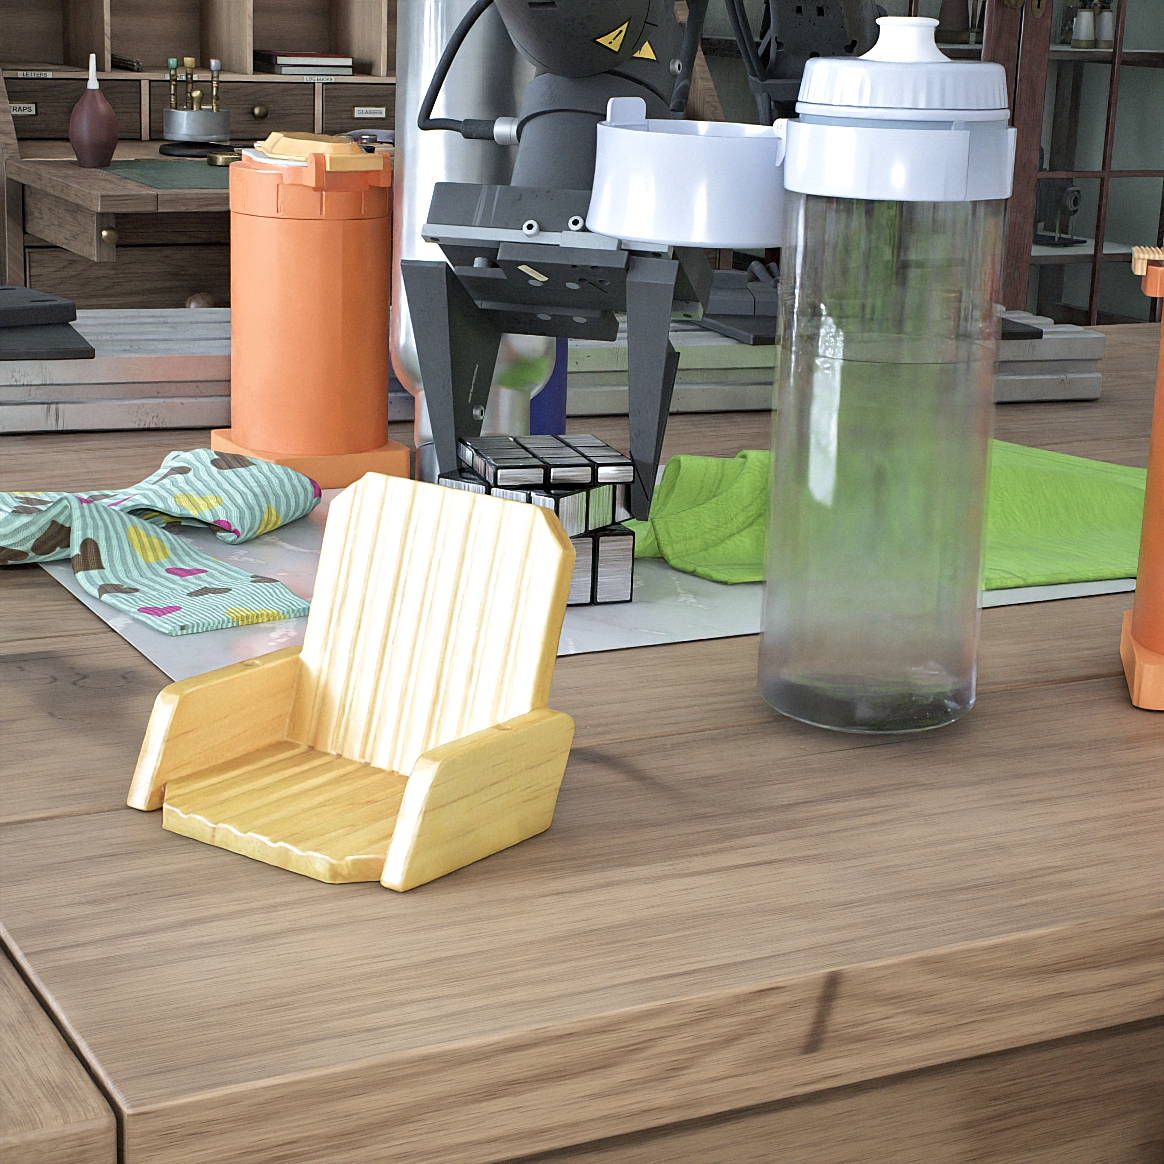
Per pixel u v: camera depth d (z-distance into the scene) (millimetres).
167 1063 528
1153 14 3709
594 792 711
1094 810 713
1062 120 3827
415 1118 543
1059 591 963
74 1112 504
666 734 770
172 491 991
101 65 2933
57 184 2448
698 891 638
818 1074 597
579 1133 566
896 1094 697
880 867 660
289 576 940
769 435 1275
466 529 692
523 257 892
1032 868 664
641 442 909
